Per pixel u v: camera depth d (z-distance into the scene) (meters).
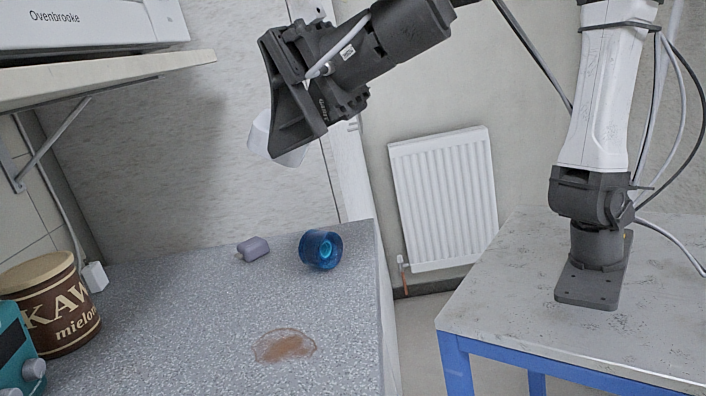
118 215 0.921
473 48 1.693
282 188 0.882
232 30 0.776
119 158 0.874
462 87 1.748
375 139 1.842
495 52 1.694
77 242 0.886
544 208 0.788
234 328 0.585
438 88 1.754
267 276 0.703
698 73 1.123
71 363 0.592
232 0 0.758
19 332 0.506
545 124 1.787
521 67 1.710
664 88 1.267
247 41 0.782
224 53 0.791
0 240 0.719
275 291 0.652
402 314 2.004
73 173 0.891
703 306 0.485
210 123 0.840
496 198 1.914
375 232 0.803
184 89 0.818
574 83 1.723
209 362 0.528
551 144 1.816
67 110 0.843
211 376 0.503
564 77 1.717
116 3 0.473
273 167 0.867
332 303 0.589
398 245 2.020
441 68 1.725
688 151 1.216
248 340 0.553
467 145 1.736
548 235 0.698
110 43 0.449
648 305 0.505
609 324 0.491
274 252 0.782
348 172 1.078
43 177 0.826
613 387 0.453
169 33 0.586
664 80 1.143
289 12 0.763
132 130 0.852
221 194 0.893
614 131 0.509
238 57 0.792
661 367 0.423
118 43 0.464
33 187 0.804
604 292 0.527
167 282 0.763
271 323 0.577
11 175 0.756
